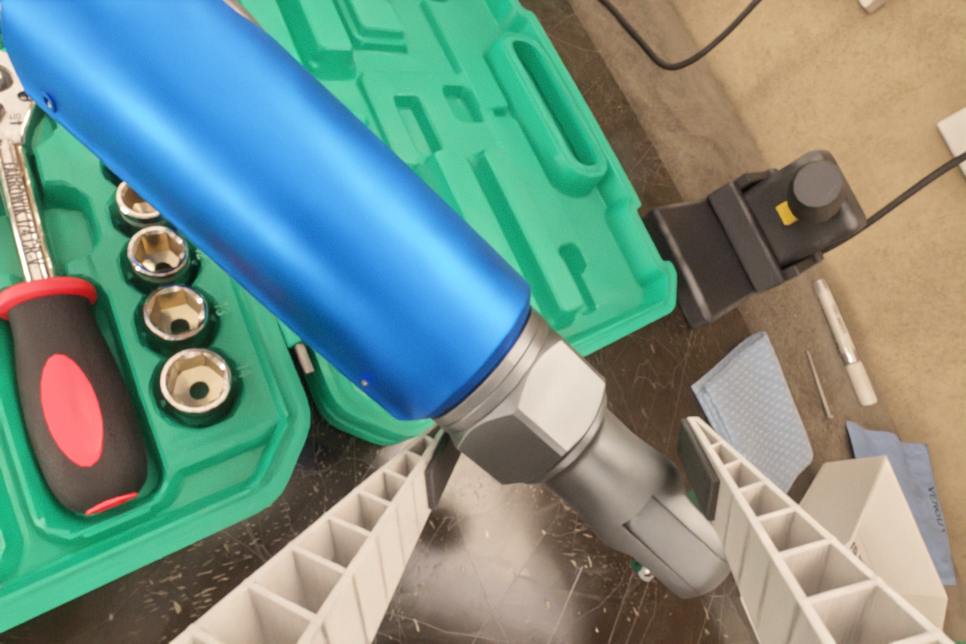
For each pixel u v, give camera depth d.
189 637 0.055
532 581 0.194
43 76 0.071
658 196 0.353
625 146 0.352
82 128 0.076
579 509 0.114
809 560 0.068
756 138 0.537
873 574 0.061
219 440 0.127
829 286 0.503
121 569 0.102
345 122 0.085
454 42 0.254
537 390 0.095
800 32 0.464
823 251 0.381
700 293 0.303
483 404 0.094
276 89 0.077
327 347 0.092
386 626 0.158
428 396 0.090
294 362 0.173
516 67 0.260
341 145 0.081
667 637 0.221
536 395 0.095
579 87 0.348
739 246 0.344
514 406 0.093
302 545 0.076
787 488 0.314
